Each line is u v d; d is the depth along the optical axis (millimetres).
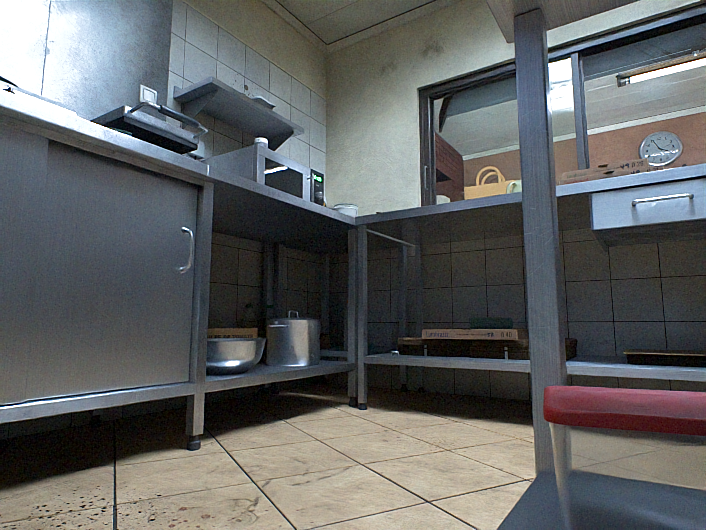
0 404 995
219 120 2423
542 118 636
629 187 1579
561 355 592
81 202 1190
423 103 2888
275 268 2649
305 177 2322
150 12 2115
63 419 1686
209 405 2180
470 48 2707
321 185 2434
